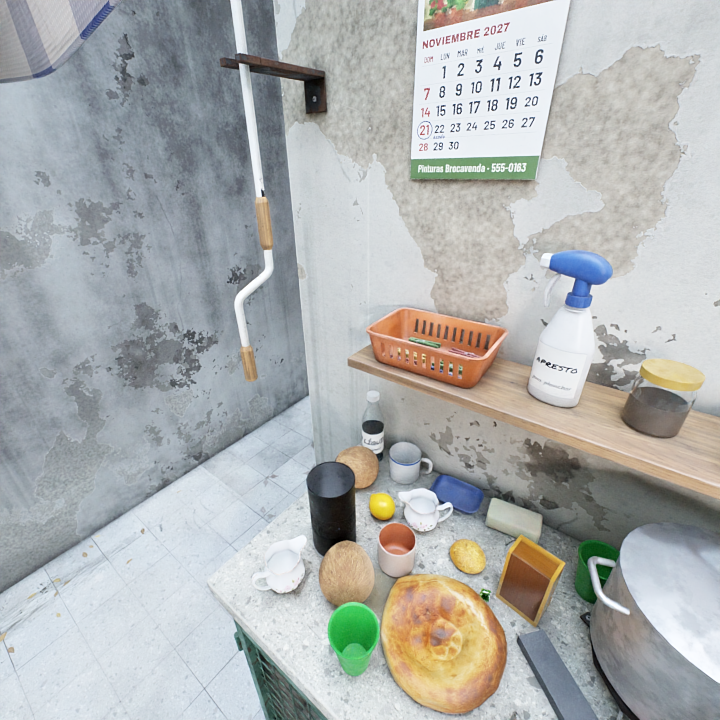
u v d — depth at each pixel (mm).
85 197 1473
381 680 633
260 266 2233
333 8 730
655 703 480
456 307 819
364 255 916
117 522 1945
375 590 765
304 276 1076
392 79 714
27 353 1468
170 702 1288
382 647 676
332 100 808
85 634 1482
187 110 1674
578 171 595
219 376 2225
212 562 1736
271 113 2005
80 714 1266
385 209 832
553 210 636
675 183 532
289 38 813
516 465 883
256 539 876
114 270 1626
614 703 599
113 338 1701
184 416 2113
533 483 874
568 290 670
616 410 625
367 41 715
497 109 622
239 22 646
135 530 1900
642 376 555
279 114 2045
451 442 979
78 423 1687
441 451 1014
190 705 1279
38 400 1541
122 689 1323
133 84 1491
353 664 595
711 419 598
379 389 1068
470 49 613
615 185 574
